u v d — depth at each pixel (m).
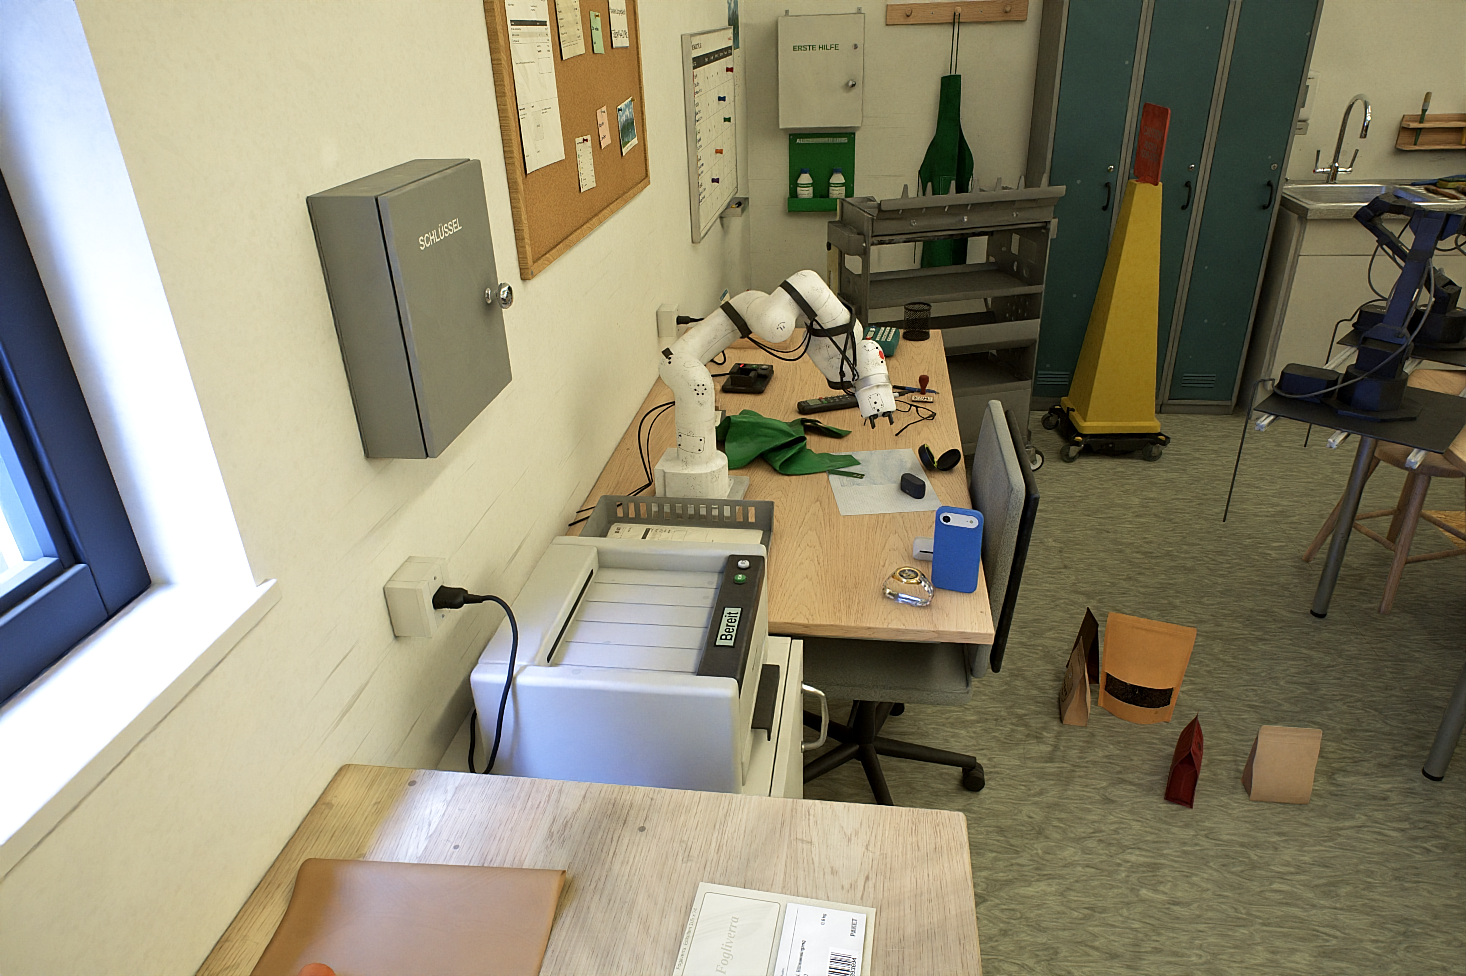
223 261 0.868
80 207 0.772
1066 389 4.160
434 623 1.204
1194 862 2.024
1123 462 3.745
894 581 1.686
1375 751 2.297
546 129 1.664
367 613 1.141
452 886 0.913
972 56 4.071
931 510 1.915
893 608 1.612
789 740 1.365
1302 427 3.982
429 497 1.294
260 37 0.909
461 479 1.394
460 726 1.412
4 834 0.655
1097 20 3.512
